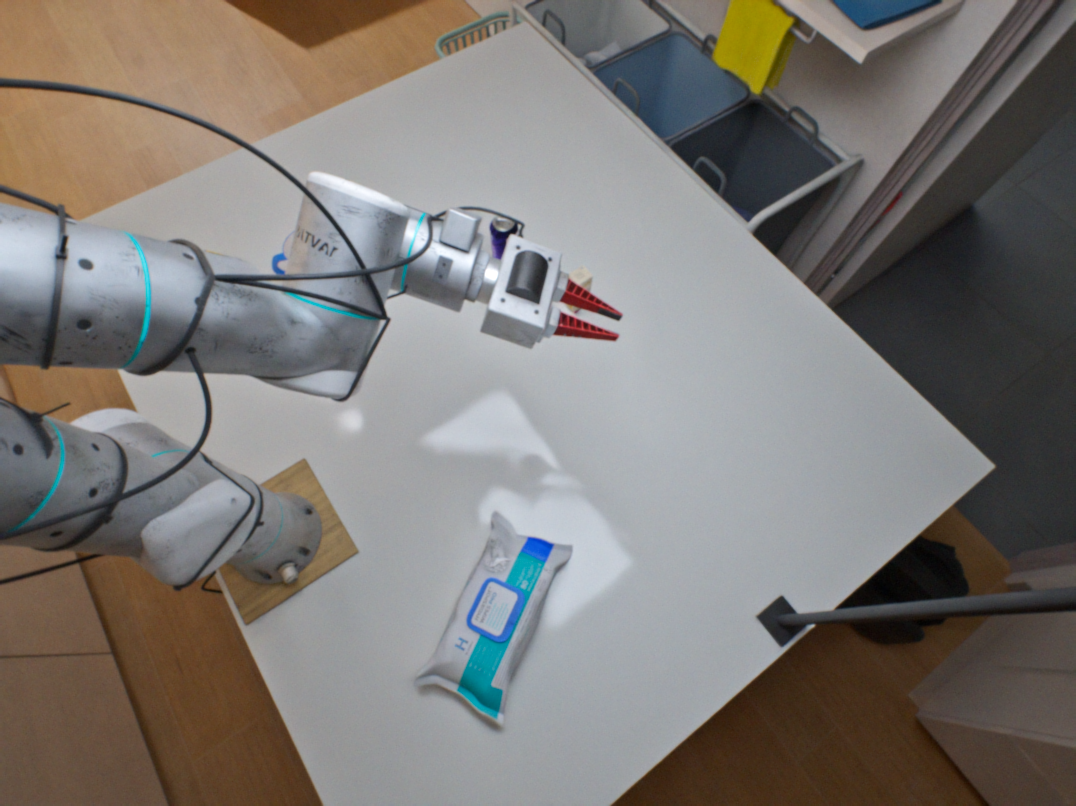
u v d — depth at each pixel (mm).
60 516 410
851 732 1564
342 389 561
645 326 1141
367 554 959
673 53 1636
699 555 966
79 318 355
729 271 1196
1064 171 2382
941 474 1027
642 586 945
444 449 1034
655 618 926
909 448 1046
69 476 420
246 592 925
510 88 1402
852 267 1738
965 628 1673
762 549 971
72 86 325
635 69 1612
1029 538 1779
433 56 2608
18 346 341
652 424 1058
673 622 924
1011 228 2259
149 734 1540
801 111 1392
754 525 987
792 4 1045
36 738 1183
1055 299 2130
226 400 1066
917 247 2217
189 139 2389
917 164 1334
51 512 414
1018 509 1814
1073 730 1085
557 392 1081
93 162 2332
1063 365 2021
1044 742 1113
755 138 1566
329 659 896
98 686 1424
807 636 1658
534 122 1357
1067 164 2397
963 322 2085
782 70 1196
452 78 1413
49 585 1473
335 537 961
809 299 1171
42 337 346
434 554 961
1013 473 1861
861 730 1566
